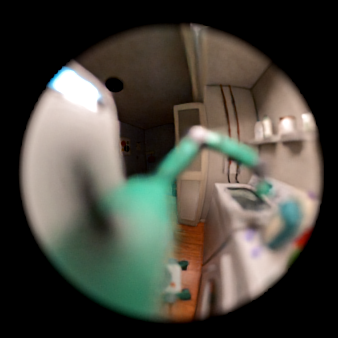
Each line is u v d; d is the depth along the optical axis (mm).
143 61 258
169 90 792
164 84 656
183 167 344
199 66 205
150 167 2922
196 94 553
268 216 112
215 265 218
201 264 486
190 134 347
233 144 260
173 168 329
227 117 694
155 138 2549
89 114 98
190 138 339
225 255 223
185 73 458
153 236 63
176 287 174
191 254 647
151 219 86
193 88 470
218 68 292
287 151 217
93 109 105
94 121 120
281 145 275
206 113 777
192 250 705
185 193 1040
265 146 508
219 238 383
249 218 265
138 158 2503
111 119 189
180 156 336
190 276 364
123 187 186
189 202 1056
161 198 141
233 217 317
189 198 1048
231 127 717
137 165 2479
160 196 146
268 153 474
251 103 471
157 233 69
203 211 1156
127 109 1138
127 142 1939
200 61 163
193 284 268
